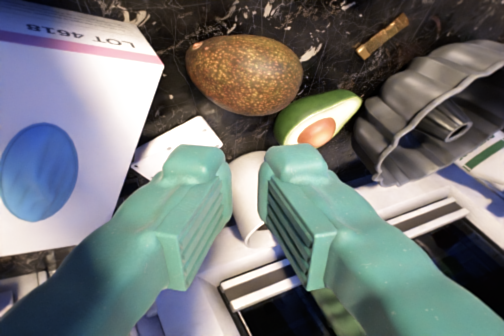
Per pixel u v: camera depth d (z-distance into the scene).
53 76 0.189
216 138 0.365
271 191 0.095
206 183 0.092
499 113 0.511
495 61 0.359
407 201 0.644
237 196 0.421
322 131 0.375
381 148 0.419
